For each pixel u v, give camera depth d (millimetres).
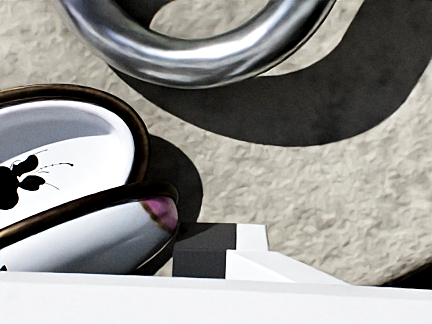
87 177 130
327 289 67
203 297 62
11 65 129
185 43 119
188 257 103
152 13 129
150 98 132
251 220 137
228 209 136
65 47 129
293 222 137
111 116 122
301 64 132
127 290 64
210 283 67
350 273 140
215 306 61
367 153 135
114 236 97
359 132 135
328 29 130
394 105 134
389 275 141
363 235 139
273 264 94
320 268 140
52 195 131
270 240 138
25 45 129
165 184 104
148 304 61
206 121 133
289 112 133
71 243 94
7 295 62
